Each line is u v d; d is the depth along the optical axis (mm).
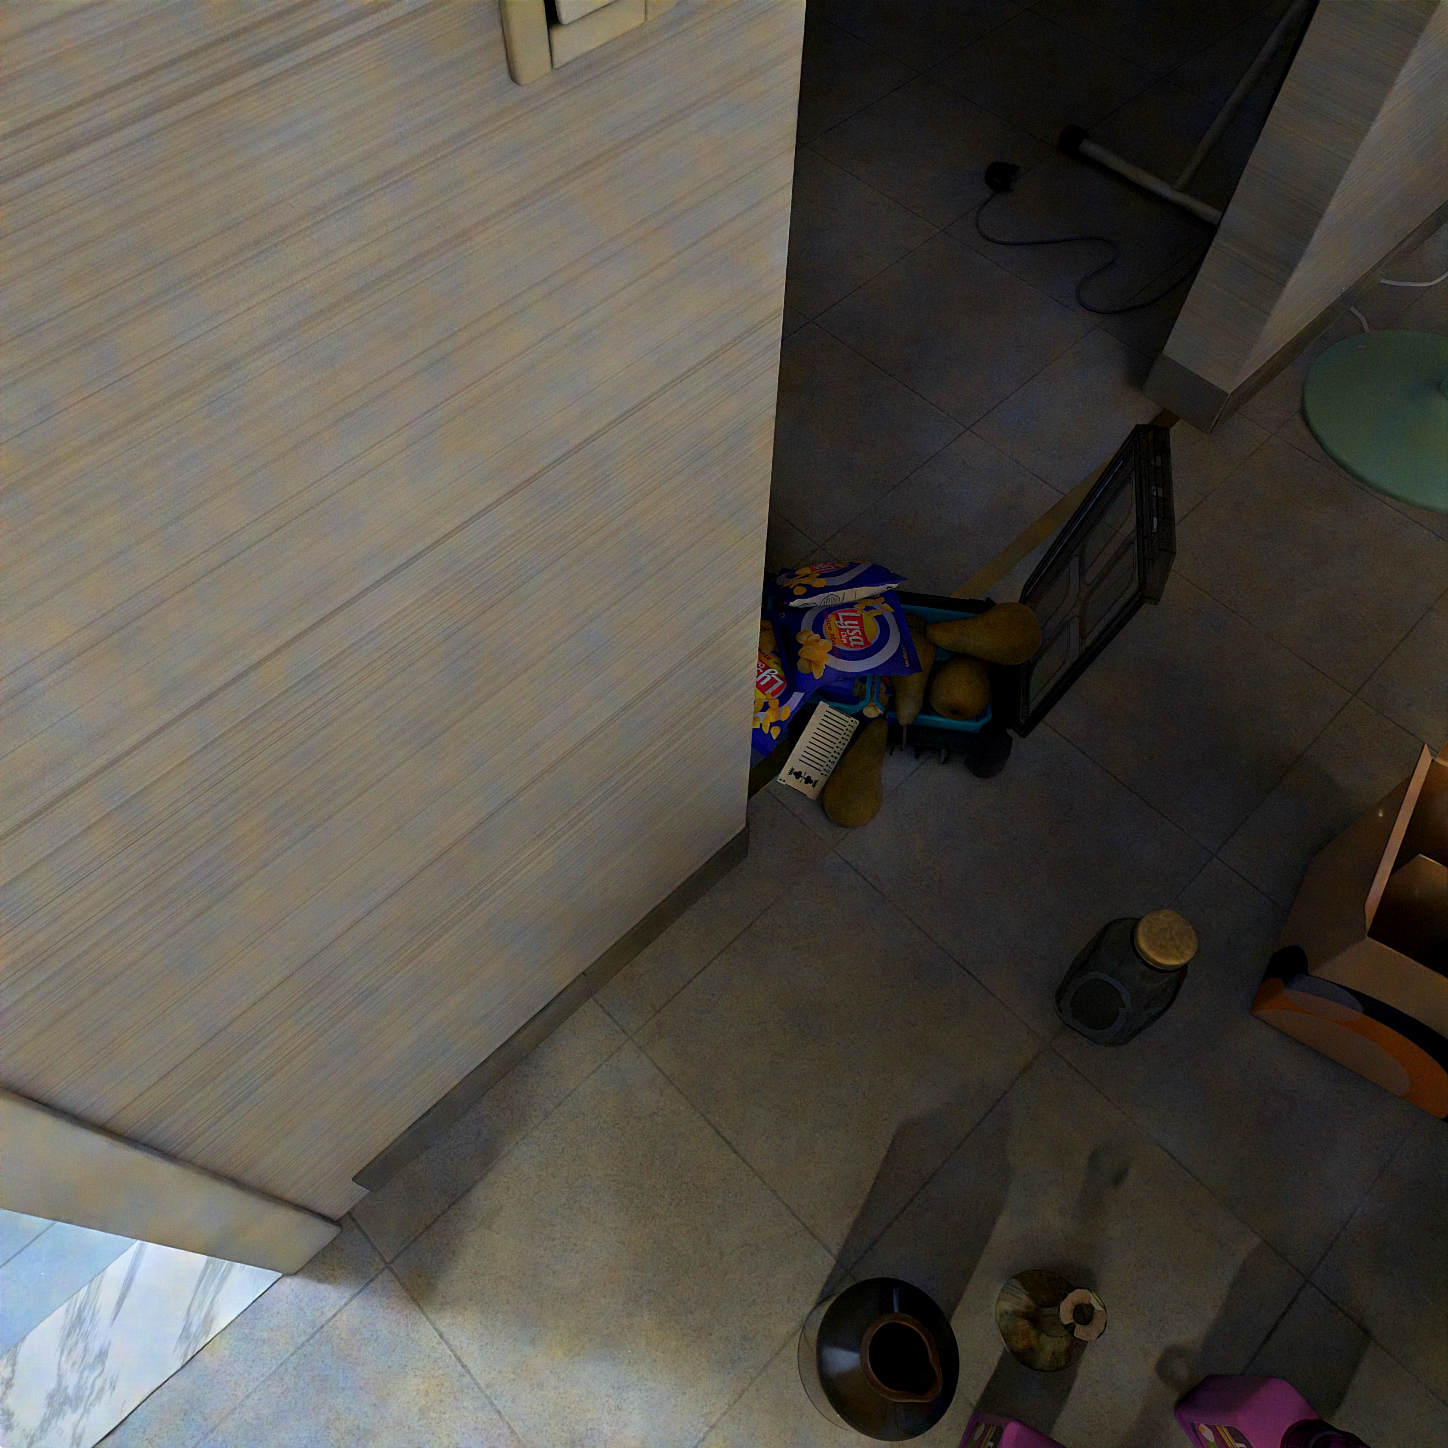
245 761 578
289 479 478
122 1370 1088
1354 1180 1189
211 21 341
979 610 1477
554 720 792
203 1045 733
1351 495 1659
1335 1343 1113
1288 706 1478
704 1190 1177
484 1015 1079
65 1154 674
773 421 741
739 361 667
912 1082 1234
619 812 991
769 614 1367
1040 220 1963
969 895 1342
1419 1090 1198
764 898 1338
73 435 395
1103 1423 1078
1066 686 1223
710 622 872
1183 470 1680
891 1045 1254
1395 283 1883
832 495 1648
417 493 541
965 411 1735
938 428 1716
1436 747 1449
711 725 1015
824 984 1287
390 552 554
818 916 1327
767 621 1373
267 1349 1101
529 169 463
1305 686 1493
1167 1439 1072
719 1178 1183
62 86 324
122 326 382
